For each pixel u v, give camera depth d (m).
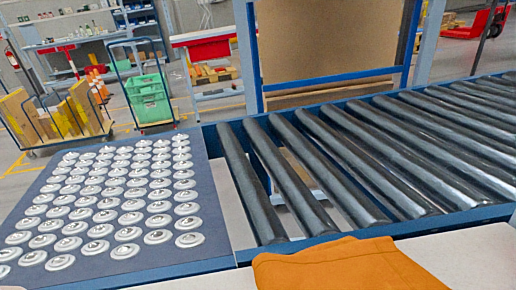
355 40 1.641
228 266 0.468
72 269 0.514
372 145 0.727
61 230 0.616
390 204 0.552
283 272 0.391
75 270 0.511
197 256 0.497
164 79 3.708
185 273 0.469
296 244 0.477
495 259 0.392
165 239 0.539
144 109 3.660
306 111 0.940
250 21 1.495
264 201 0.578
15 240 0.600
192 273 0.468
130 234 0.559
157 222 0.578
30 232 0.620
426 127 0.772
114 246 0.549
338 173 0.620
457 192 0.520
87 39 6.708
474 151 0.651
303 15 1.579
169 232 0.554
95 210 0.661
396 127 0.769
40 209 0.687
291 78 1.752
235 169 0.708
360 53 1.676
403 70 1.645
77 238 0.579
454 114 0.789
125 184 0.742
